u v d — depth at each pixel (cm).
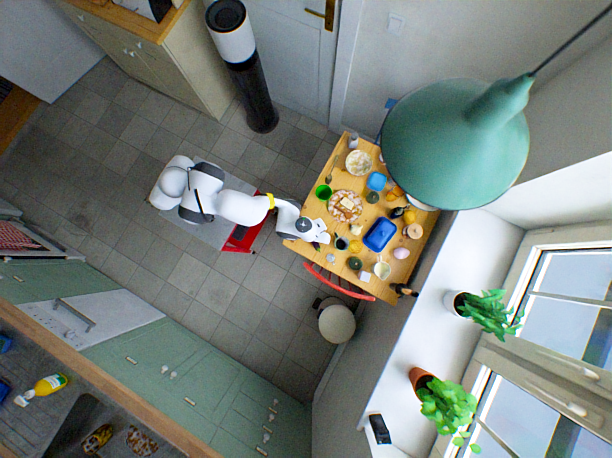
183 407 118.4
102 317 148.0
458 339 100.9
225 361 174.0
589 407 57.1
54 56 217.6
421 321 103.0
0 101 243.7
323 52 143.1
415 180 46.9
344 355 166.3
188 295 200.5
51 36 207.1
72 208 220.0
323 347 187.4
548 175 73.1
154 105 231.9
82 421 117.7
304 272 197.5
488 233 107.0
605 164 60.9
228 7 130.3
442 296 104.0
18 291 133.1
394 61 124.9
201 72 178.1
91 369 108.5
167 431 102.3
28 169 229.4
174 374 131.4
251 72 154.8
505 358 83.0
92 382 107.5
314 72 162.7
